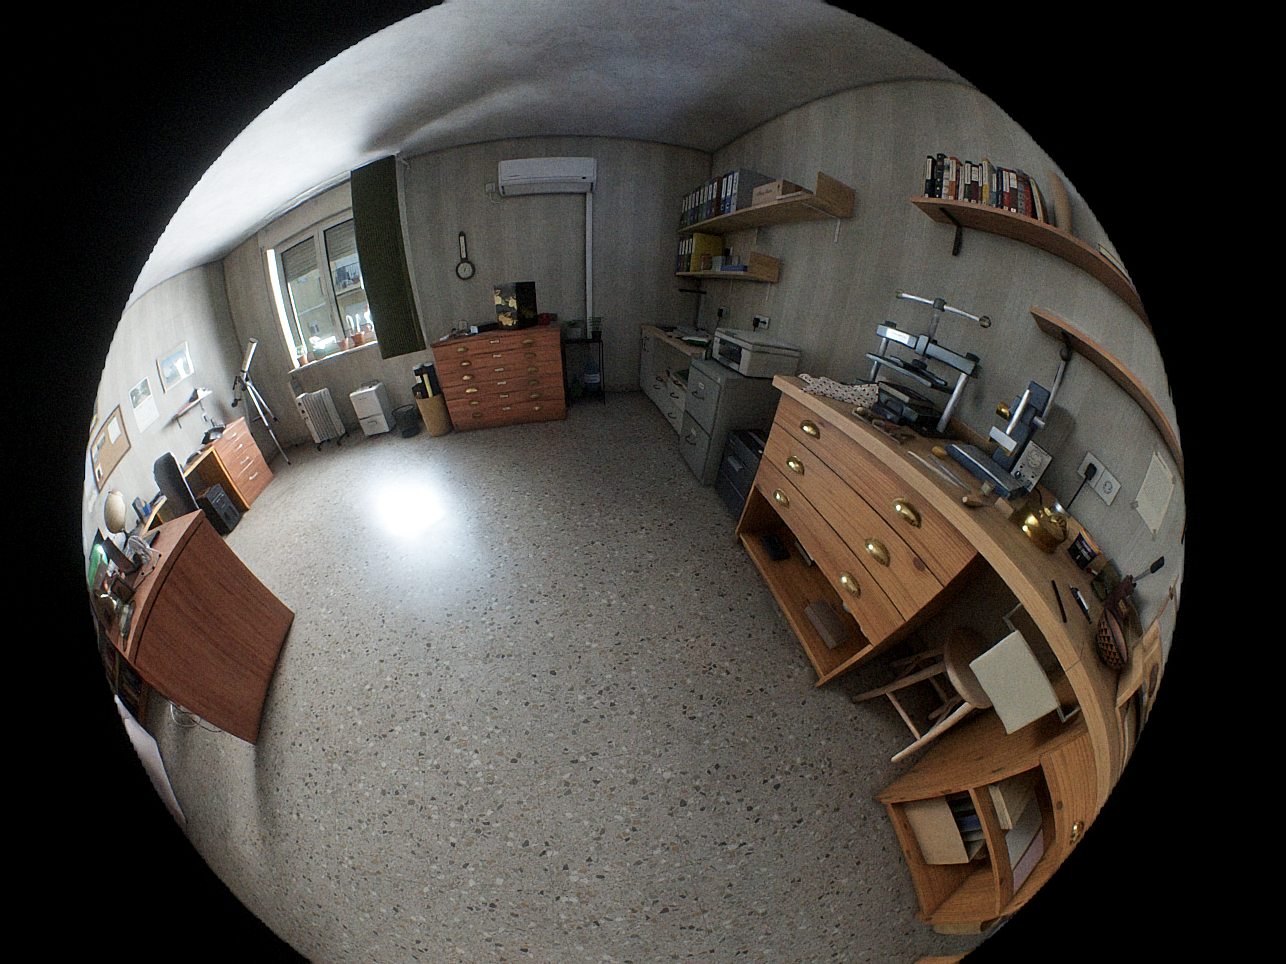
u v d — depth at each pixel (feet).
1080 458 1.023
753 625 3.878
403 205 4.263
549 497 5.780
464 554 4.591
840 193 2.565
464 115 2.551
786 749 2.638
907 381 3.127
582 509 5.551
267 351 5.282
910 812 1.567
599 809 2.219
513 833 1.935
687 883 1.645
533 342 6.683
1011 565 1.018
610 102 2.982
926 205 1.454
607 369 9.821
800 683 3.226
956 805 1.229
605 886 1.620
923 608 1.824
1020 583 0.949
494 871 1.594
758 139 3.588
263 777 1.304
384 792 1.915
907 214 2.006
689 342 6.316
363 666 2.961
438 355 6.245
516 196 5.436
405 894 1.106
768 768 2.500
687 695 3.174
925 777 1.671
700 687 3.246
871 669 3.266
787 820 2.044
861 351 3.765
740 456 5.002
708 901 1.479
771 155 3.579
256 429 6.143
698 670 3.408
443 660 3.251
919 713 2.668
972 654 1.890
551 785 2.363
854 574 2.529
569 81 2.119
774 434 3.532
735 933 1.158
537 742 2.687
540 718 2.890
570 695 3.122
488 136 3.753
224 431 3.957
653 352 8.355
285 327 5.254
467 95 1.880
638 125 4.012
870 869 1.380
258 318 4.390
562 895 1.509
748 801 2.253
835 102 1.528
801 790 2.269
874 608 2.287
